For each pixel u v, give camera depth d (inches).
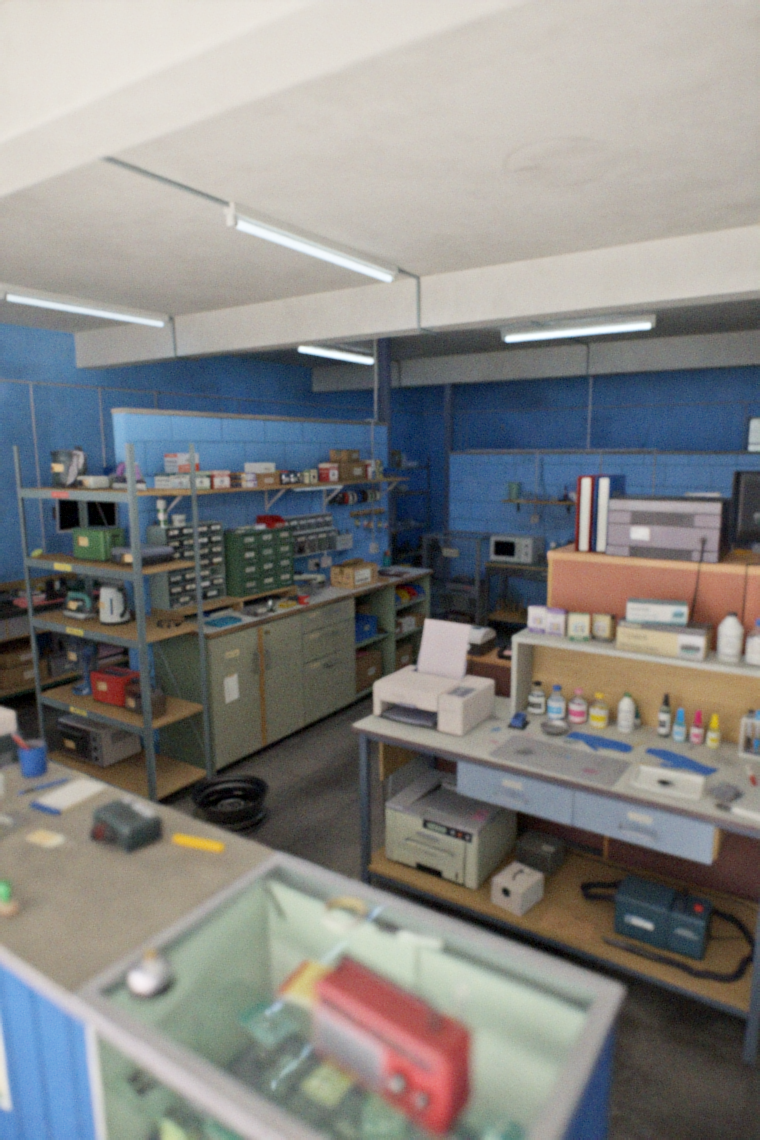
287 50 50.17
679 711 101.72
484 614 299.31
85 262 146.80
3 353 214.55
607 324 214.87
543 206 115.15
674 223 123.77
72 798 75.71
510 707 116.67
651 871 113.15
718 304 192.63
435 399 418.08
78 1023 50.58
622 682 109.43
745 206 114.95
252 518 189.17
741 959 90.19
